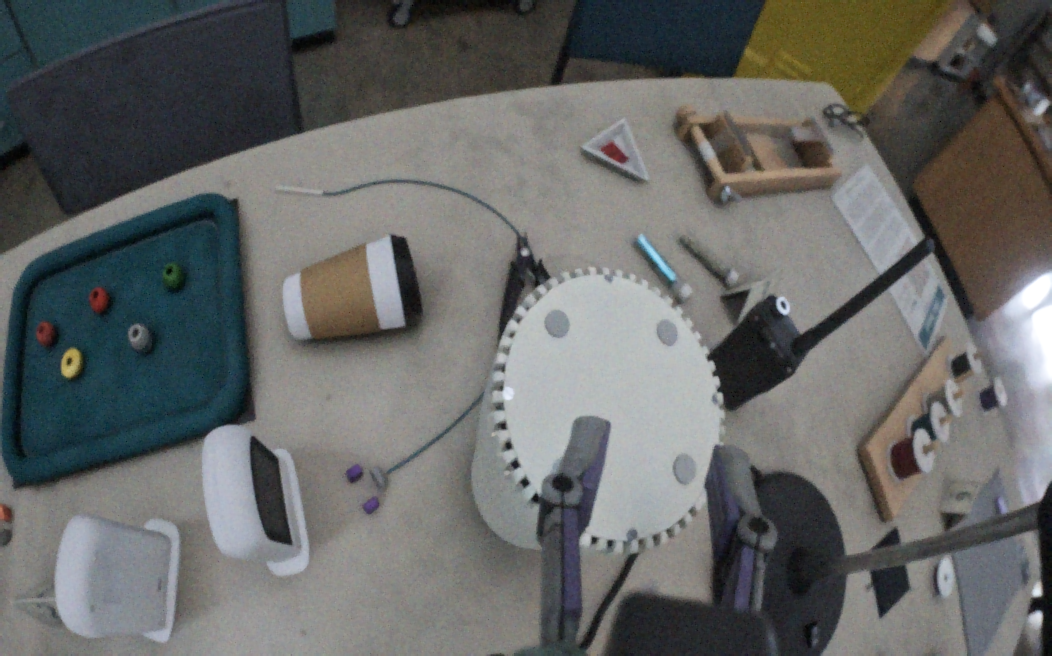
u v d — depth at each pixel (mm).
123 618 197
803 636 328
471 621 313
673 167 540
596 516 185
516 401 197
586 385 207
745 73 1506
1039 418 1838
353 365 368
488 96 519
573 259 454
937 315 588
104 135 415
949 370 514
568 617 89
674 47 783
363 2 1669
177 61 407
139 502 282
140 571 225
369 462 342
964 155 1650
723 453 140
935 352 524
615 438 200
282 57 468
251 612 278
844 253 570
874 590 381
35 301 301
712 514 132
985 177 1559
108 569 190
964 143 1632
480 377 388
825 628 335
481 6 1792
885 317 545
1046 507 132
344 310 335
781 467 415
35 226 1007
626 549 186
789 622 330
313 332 339
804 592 336
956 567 411
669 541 366
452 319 403
